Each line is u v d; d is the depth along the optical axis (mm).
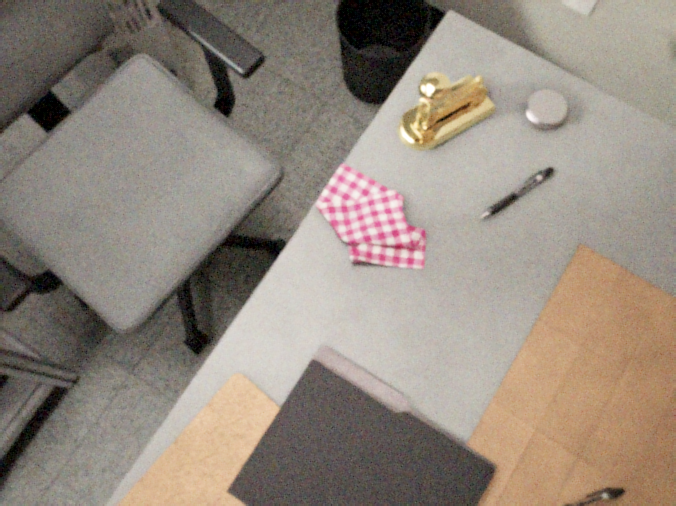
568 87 1073
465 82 1060
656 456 904
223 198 1307
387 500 886
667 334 953
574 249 994
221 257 1755
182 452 910
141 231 1285
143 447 1617
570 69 1761
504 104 1065
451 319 965
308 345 955
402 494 888
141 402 1648
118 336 1696
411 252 993
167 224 1290
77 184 1316
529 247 996
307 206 1795
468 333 959
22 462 1608
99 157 1332
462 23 1109
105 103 1371
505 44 1097
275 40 1946
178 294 1629
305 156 1838
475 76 1080
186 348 1686
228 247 1763
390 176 1030
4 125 1237
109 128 1350
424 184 1026
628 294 970
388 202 1009
